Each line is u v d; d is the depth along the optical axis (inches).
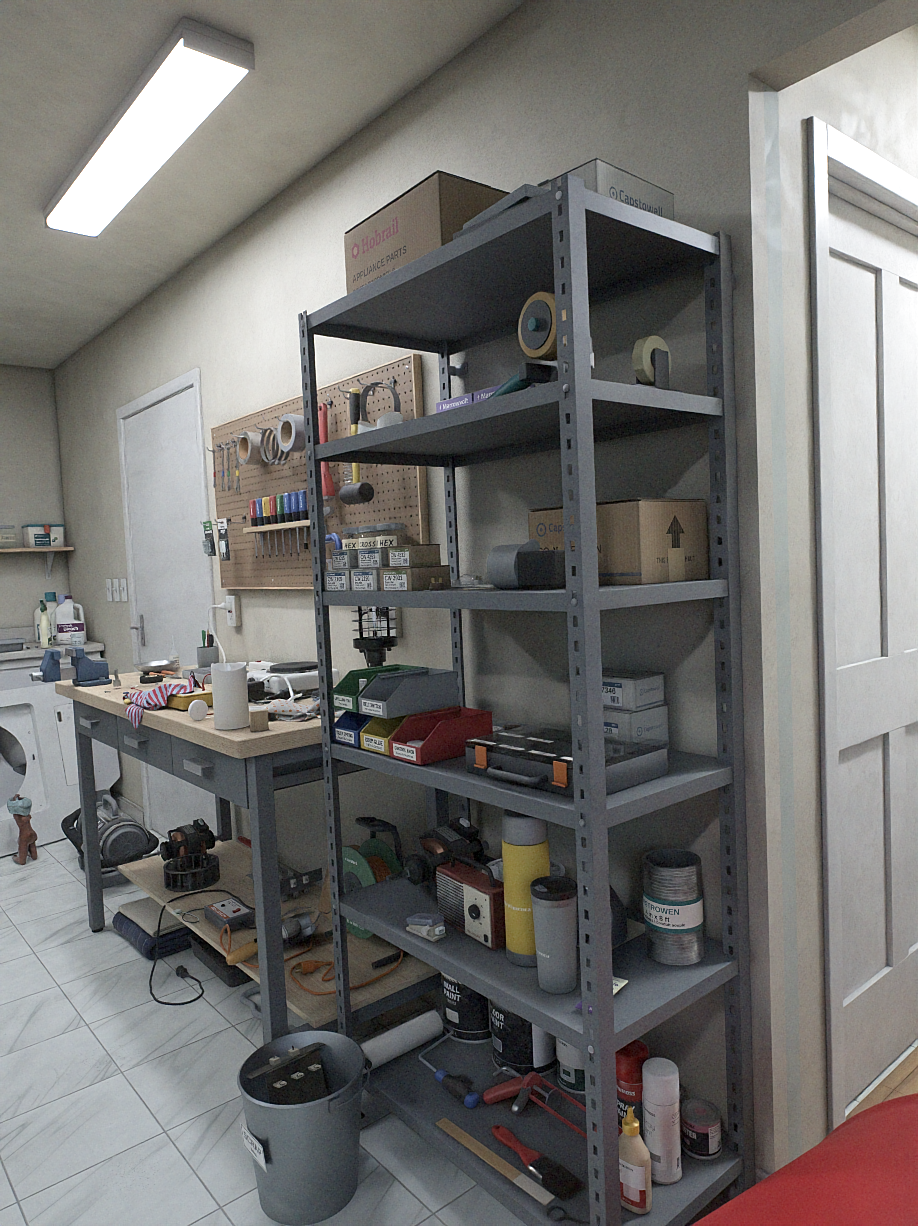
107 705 97.93
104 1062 86.10
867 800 76.68
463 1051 75.82
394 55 79.15
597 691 49.89
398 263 67.04
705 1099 63.48
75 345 173.40
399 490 89.92
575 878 75.27
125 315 153.50
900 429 78.69
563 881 58.54
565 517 49.57
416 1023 76.78
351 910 72.34
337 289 98.31
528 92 72.75
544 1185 59.10
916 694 81.94
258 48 77.13
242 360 118.52
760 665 59.59
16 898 131.44
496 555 57.67
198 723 79.24
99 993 100.36
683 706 64.92
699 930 60.35
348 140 94.35
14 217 110.76
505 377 77.55
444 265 60.24
